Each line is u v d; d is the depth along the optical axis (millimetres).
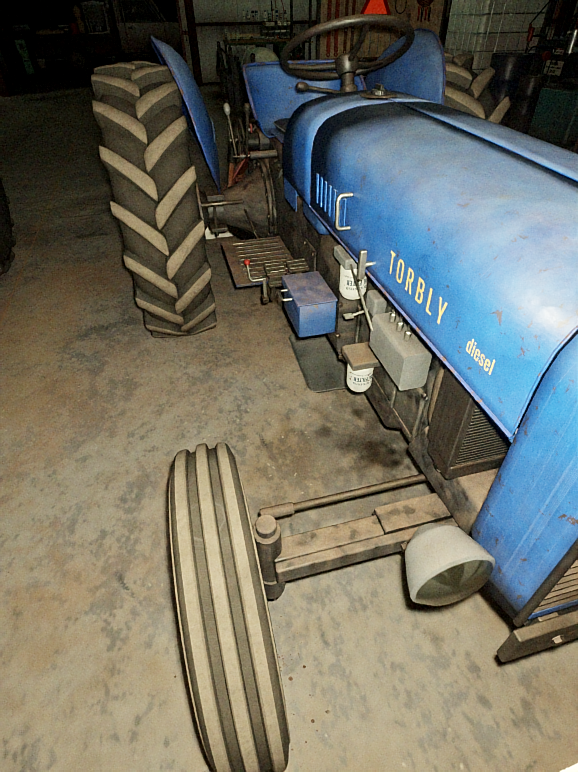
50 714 1129
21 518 1572
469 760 1049
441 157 812
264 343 2383
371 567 1417
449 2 11206
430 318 743
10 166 5284
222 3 10159
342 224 1055
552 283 527
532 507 583
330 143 1090
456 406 798
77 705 1143
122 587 1378
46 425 1928
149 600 1346
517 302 554
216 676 688
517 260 573
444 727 1098
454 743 1074
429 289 729
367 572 1405
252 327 2506
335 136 1077
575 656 1214
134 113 1633
